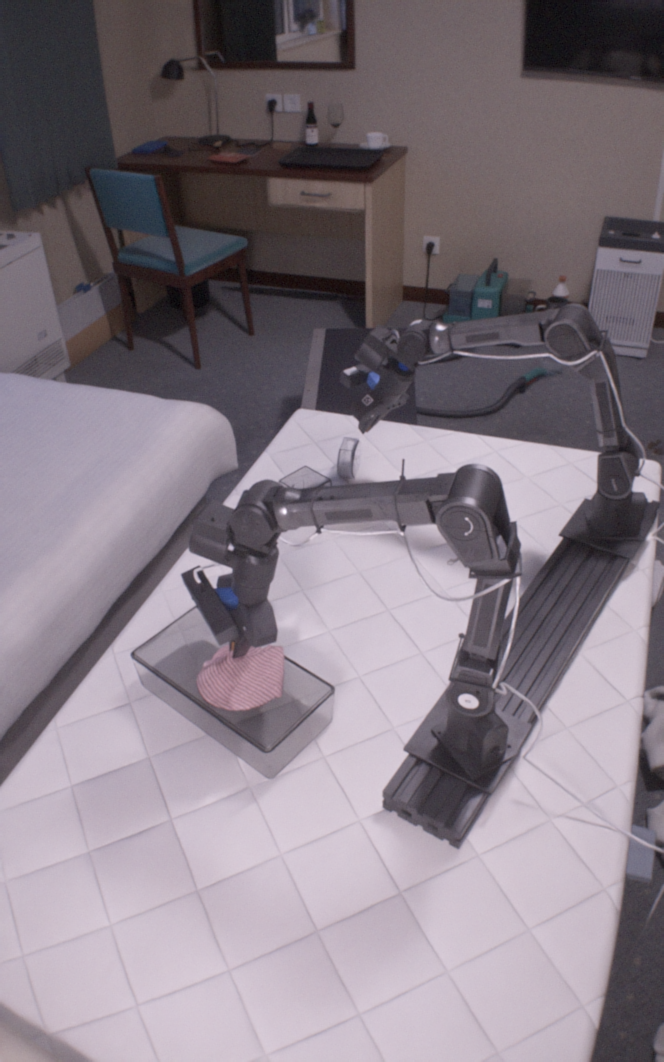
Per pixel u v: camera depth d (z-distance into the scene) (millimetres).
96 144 3537
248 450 3136
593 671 1326
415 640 1393
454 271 4094
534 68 3376
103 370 3725
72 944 987
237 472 3015
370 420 1660
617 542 1515
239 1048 882
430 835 1101
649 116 3387
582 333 1332
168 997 934
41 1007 916
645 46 3161
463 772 1125
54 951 979
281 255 4368
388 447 1895
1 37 2820
